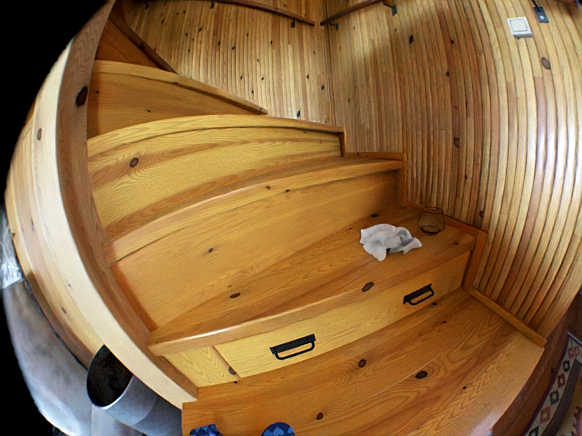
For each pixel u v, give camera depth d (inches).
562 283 12.56
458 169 23.54
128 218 9.92
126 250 9.22
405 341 21.03
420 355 19.01
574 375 12.51
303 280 18.33
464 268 26.53
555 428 7.62
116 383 10.41
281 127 27.99
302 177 19.97
